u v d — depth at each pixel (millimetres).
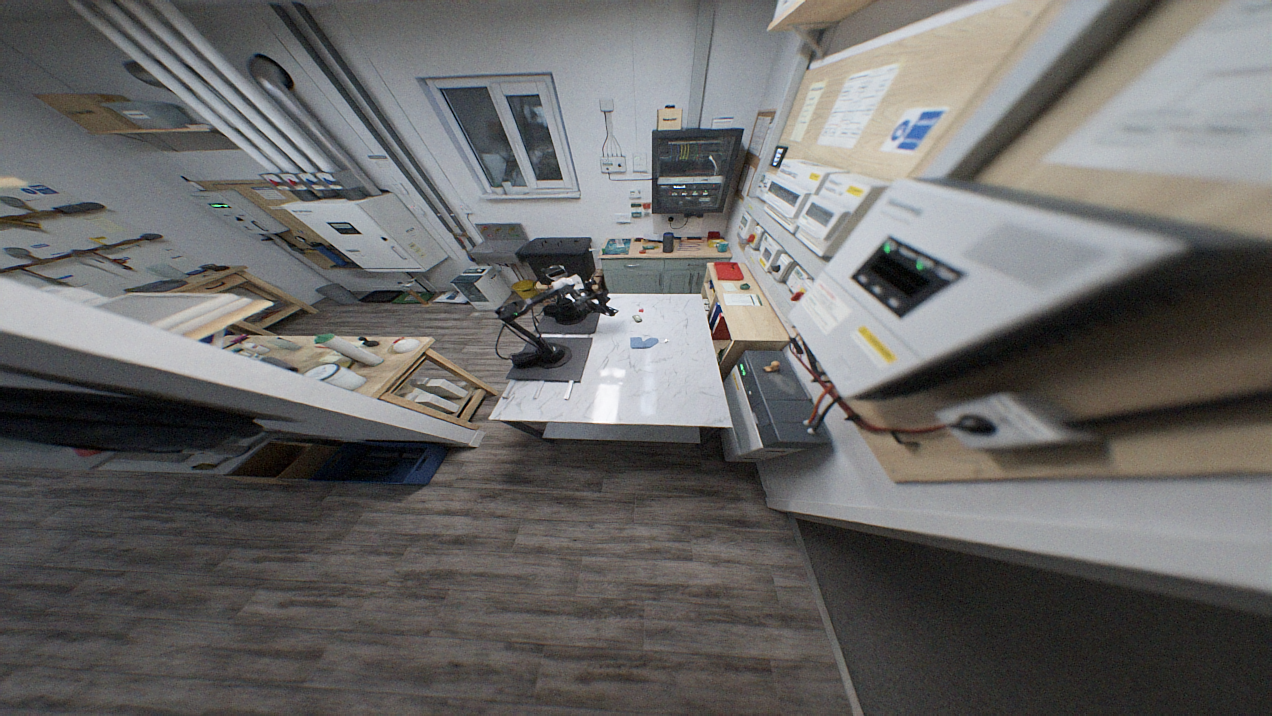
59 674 986
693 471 1502
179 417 869
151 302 727
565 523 1321
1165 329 310
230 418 977
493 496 1425
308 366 1192
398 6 1298
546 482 1475
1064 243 284
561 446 1637
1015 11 445
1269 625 1009
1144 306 313
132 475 1561
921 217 440
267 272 2707
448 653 1003
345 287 3220
